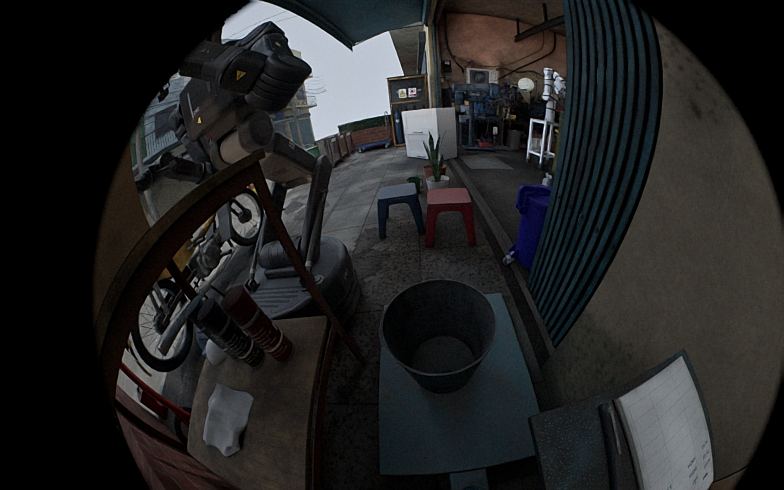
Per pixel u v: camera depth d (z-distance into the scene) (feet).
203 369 1.239
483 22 6.169
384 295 3.159
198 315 0.844
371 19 3.802
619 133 0.877
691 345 0.503
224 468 0.677
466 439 1.636
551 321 2.429
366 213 5.132
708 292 0.409
